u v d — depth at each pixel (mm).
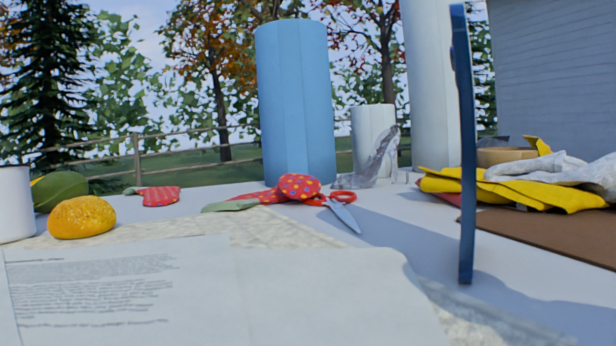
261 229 298
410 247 235
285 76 514
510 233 228
